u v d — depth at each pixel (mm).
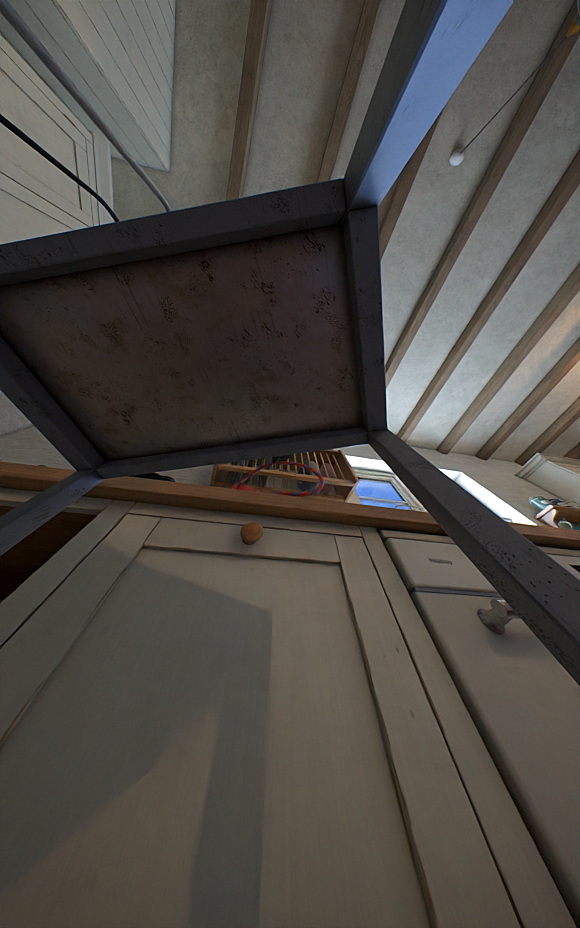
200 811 163
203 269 224
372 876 153
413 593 346
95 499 408
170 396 290
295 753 194
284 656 253
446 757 203
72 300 235
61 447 294
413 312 1792
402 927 141
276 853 154
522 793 189
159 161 1306
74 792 161
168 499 419
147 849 148
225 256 220
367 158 138
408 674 254
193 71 1203
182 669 229
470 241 1588
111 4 841
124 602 274
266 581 330
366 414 284
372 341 237
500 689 250
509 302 1784
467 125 1320
